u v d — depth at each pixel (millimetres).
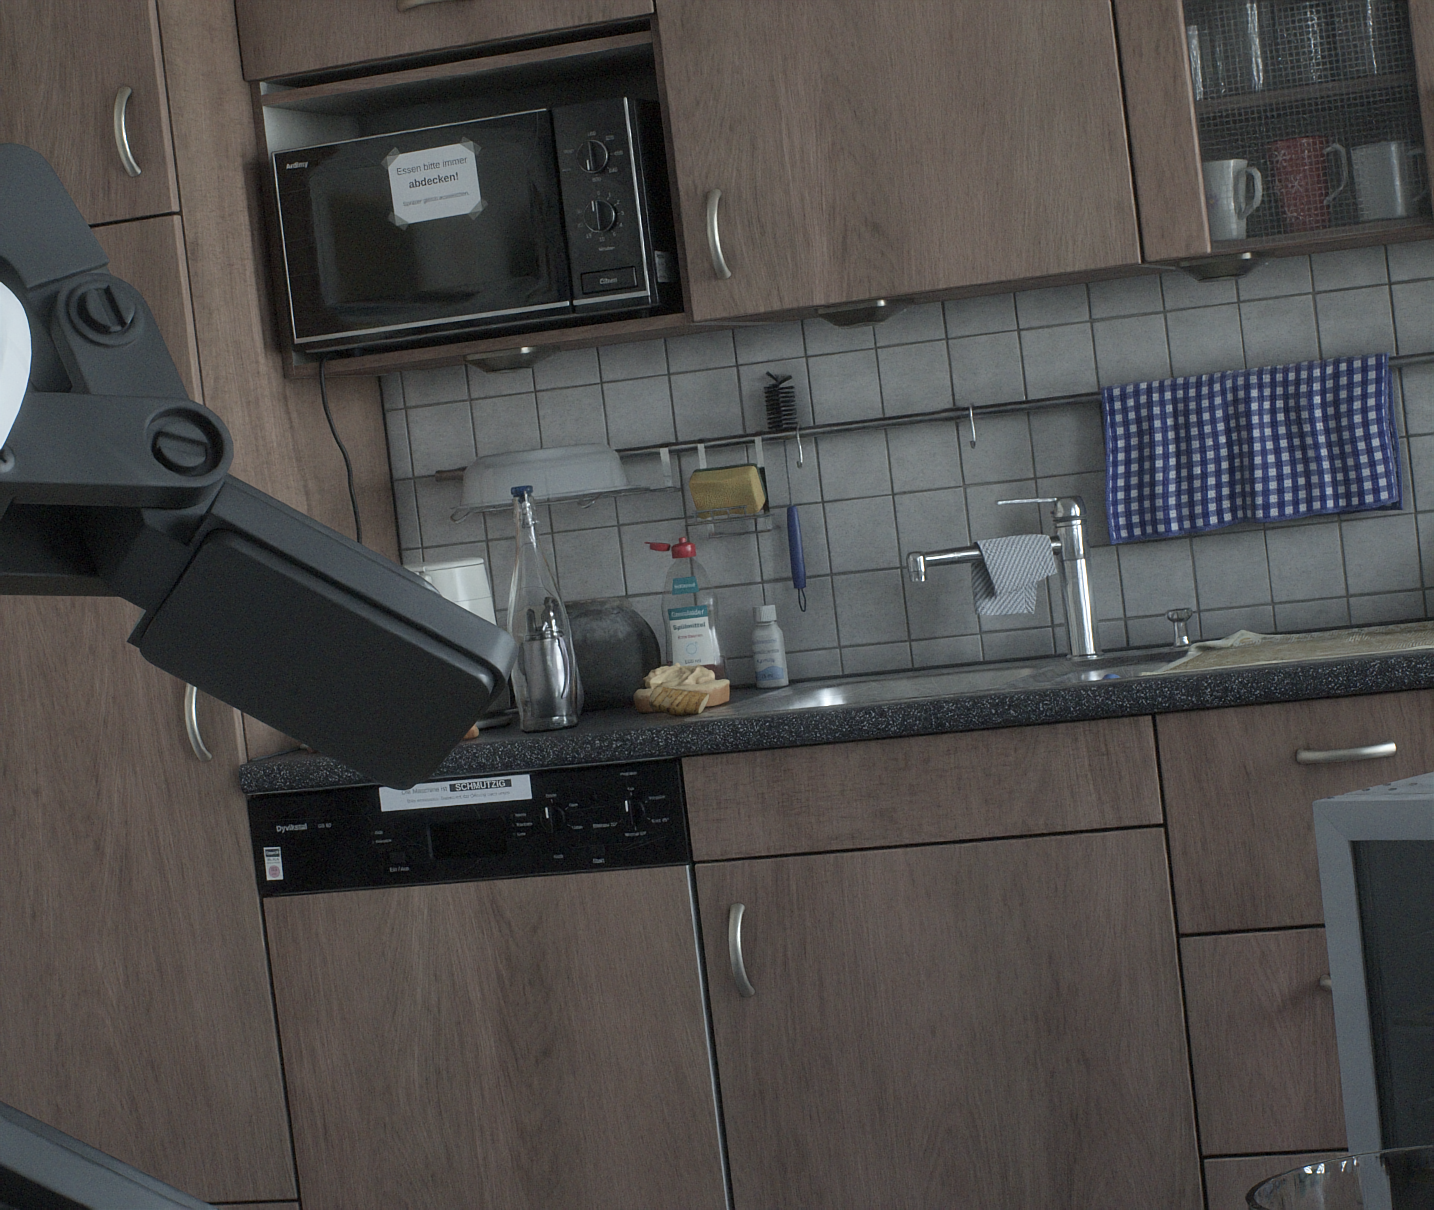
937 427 4841
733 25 4545
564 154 4599
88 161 4596
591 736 4408
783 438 4869
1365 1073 3522
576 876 4446
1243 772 4157
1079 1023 4246
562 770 4461
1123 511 4715
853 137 4504
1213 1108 4199
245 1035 4617
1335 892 3525
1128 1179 4240
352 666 415
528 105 4997
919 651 4873
